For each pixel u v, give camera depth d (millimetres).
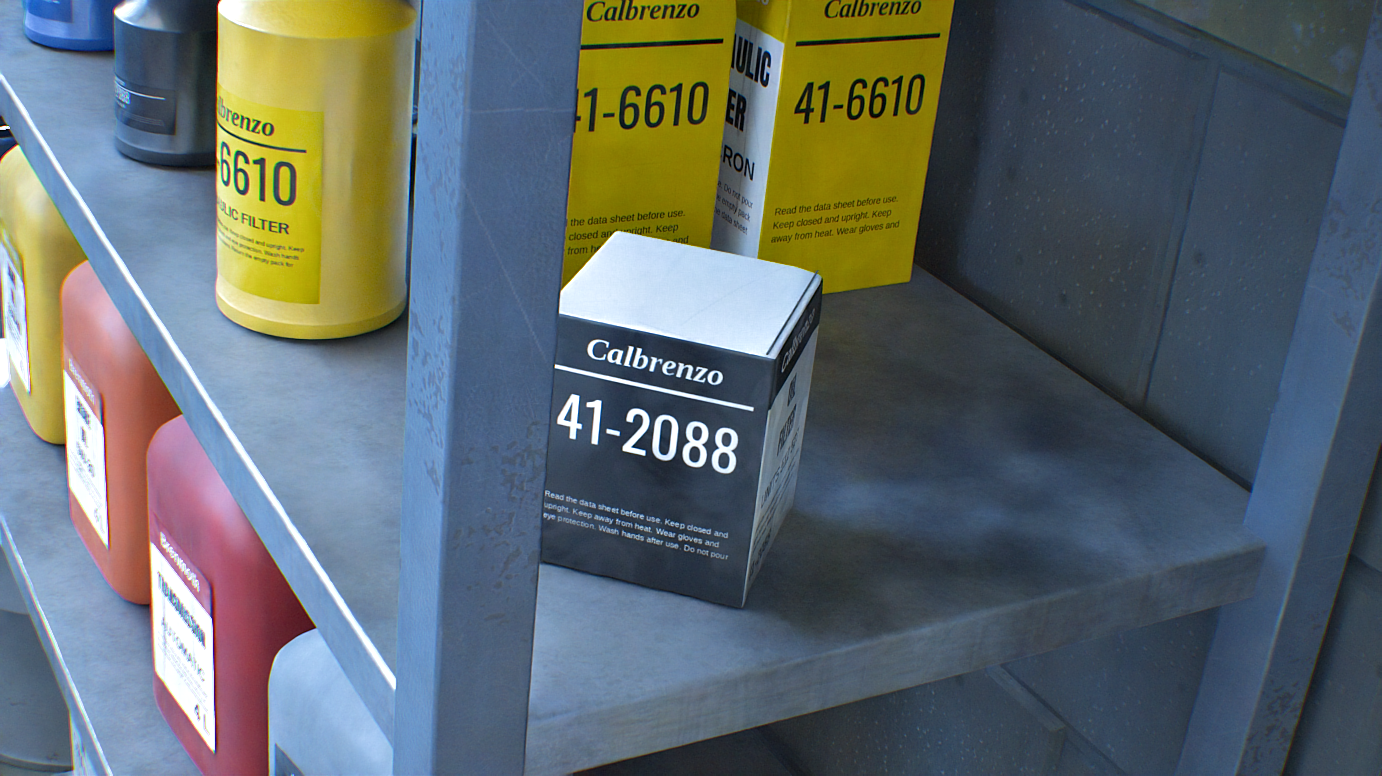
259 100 887
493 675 645
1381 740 892
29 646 2108
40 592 1422
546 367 600
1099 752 1077
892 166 1045
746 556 756
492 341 586
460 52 543
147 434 1353
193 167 1133
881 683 773
